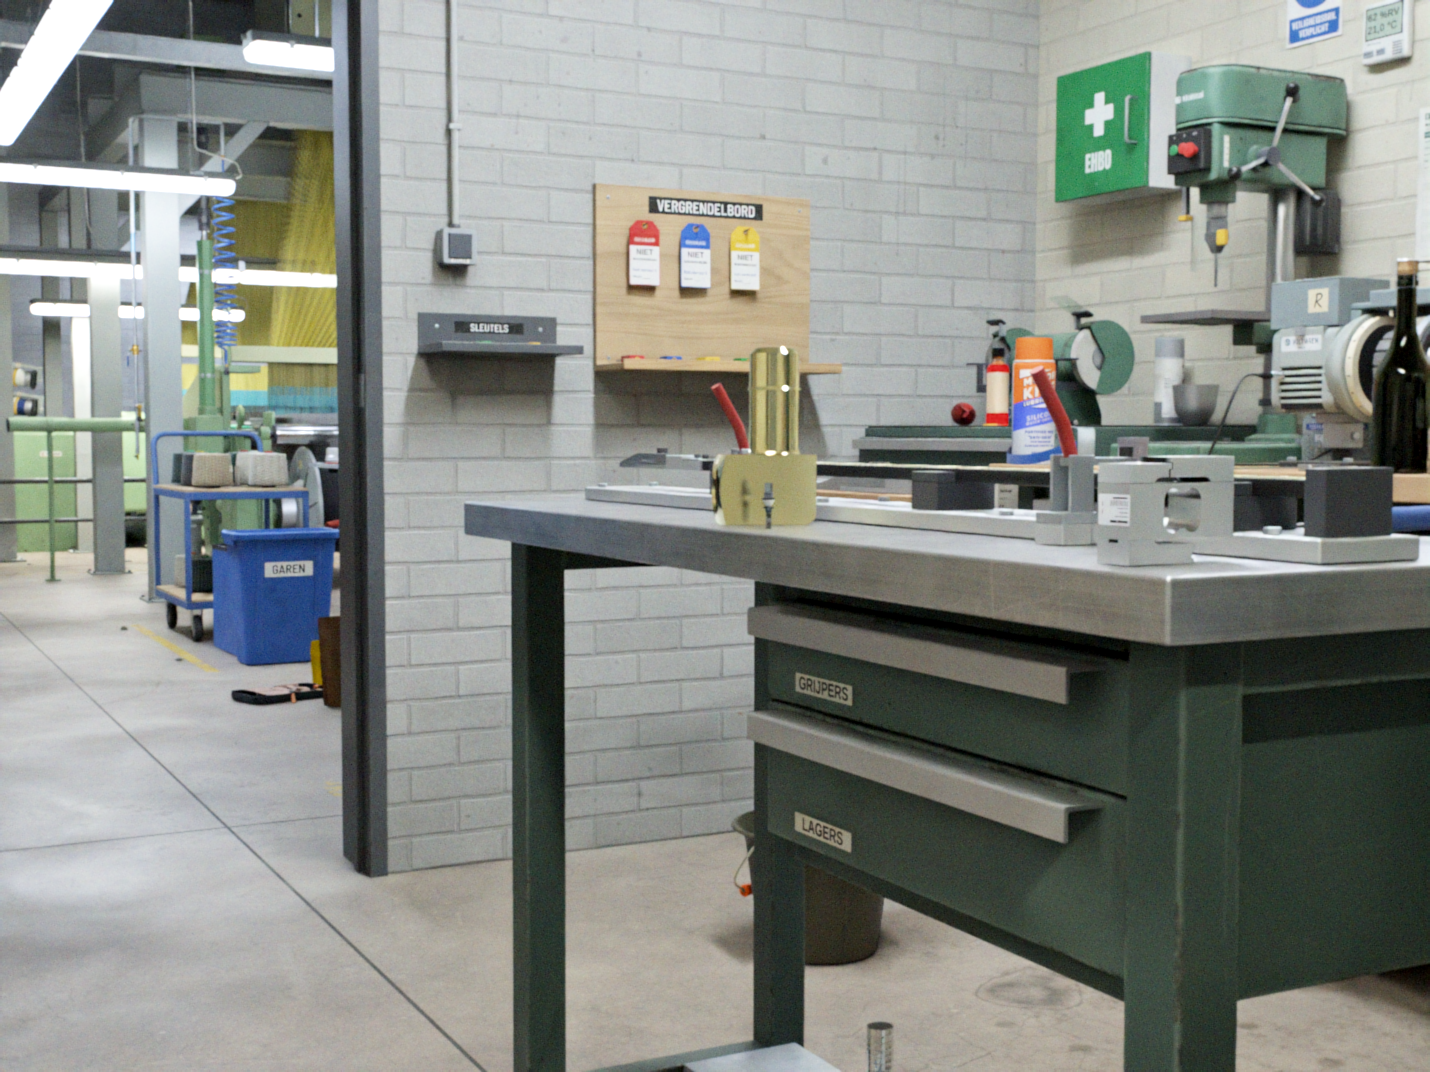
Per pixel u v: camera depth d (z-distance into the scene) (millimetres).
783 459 1520
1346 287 3002
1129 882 1083
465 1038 2735
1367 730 1184
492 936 3285
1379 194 3483
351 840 3838
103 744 5299
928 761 1252
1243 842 1136
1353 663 1109
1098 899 1126
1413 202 3411
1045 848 1173
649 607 3997
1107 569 1036
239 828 4178
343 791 3886
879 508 1509
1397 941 1209
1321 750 1164
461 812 3810
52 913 3446
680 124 3965
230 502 10394
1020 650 1179
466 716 3803
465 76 3721
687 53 3963
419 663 3746
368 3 3602
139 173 9010
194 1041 2724
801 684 1456
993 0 4351
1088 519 1256
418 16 3665
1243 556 1126
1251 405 3804
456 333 3737
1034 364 3338
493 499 3804
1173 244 4007
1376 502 1103
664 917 3413
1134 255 4125
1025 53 4406
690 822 4079
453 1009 2871
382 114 3641
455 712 3791
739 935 3292
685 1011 2861
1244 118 3393
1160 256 4046
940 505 1456
